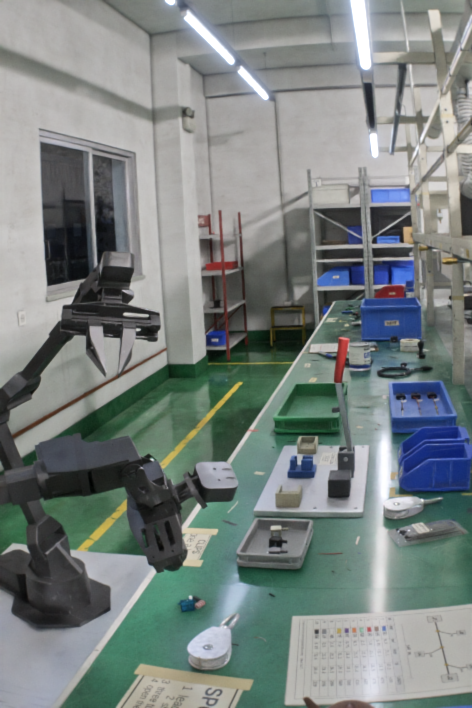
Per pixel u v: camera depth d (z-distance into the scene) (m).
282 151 7.965
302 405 2.080
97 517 3.225
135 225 5.780
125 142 5.457
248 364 6.982
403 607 0.896
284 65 7.585
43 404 4.072
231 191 8.189
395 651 0.783
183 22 5.676
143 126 5.881
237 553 1.068
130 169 5.704
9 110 3.606
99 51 4.846
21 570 1.252
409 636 0.814
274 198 8.088
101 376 4.971
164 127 6.116
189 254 6.359
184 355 6.450
